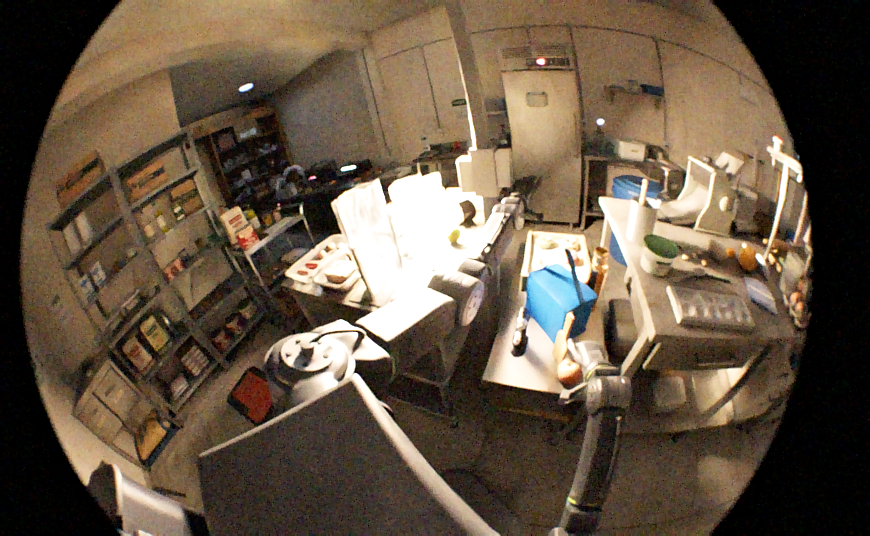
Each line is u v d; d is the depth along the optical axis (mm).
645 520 280
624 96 1591
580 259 958
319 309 936
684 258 447
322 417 129
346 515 76
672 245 422
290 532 63
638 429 586
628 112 1674
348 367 229
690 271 409
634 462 572
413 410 1217
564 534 161
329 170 3790
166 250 1399
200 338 1430
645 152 1611
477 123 644
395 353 287
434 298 381
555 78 1483
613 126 1883
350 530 68
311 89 3302
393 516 75
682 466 370
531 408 754
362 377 245
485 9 1685
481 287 447
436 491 85
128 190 951
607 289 1559
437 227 1032
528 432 953
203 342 1453
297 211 3834
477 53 2122
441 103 2729
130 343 868
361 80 2917
